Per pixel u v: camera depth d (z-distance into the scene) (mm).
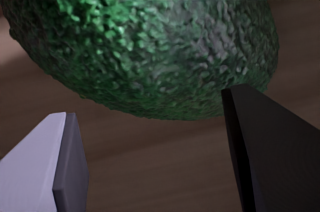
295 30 304
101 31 223
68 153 159
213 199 337
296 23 303
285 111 155
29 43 238
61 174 151
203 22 230
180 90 244
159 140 331
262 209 128
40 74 327
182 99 249
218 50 239
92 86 240
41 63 244
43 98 331
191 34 230
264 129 148
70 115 174
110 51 227
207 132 326
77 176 164
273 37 272
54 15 224
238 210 338
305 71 310
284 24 304
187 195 339
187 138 328
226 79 251
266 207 120
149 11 222
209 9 231
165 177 337
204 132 326
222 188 335
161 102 247
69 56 231
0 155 344
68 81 244
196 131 327
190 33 230
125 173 339
